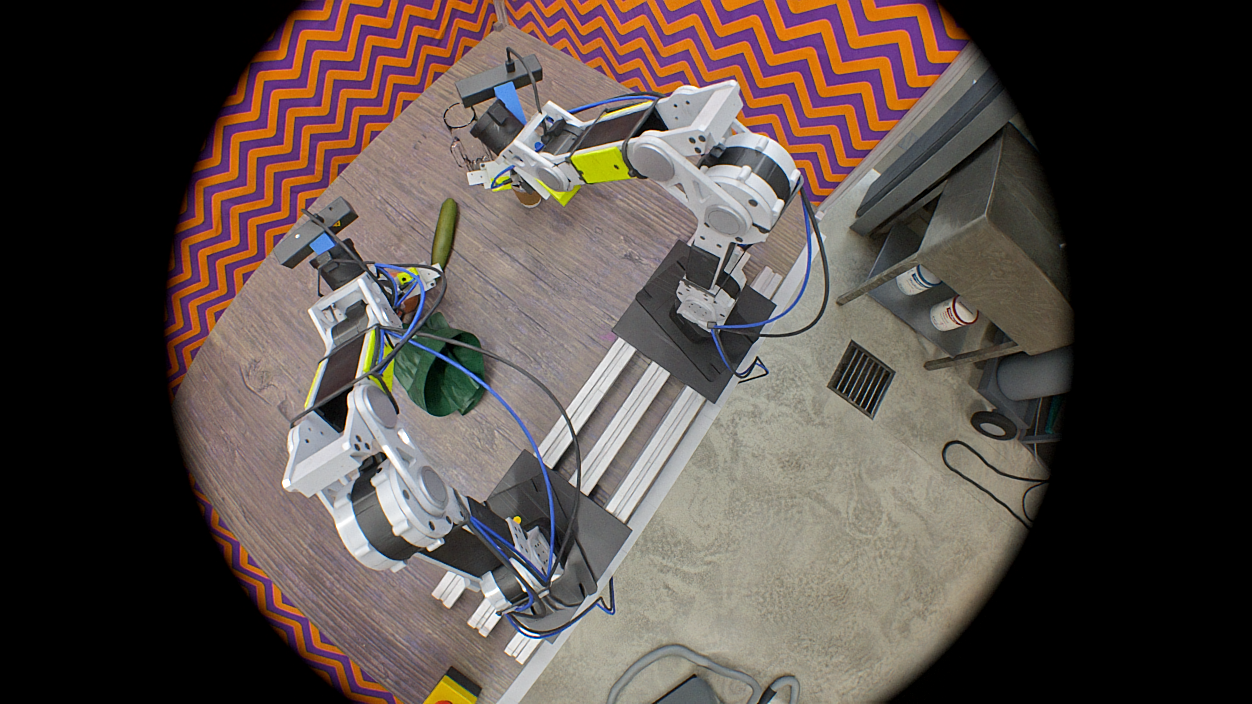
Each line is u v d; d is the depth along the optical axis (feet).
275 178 2.258
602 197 2.728
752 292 2.453
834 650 4.455
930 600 4.617
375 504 0.964
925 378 5.337
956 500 4.949
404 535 0.969
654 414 2.404
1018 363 4.672
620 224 2.687
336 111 2.363
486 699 1.979
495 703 1.977
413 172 2.715
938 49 1.470
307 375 2.356
